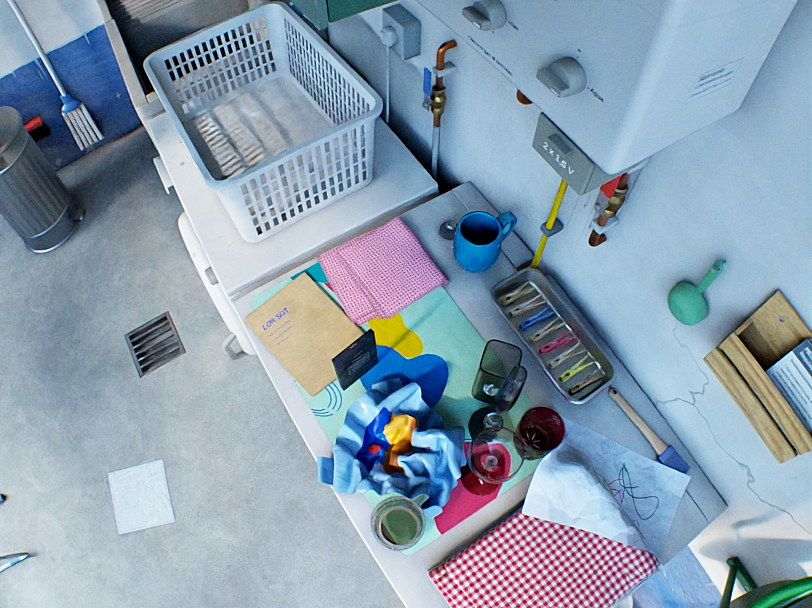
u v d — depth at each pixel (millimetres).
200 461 1727
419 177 1195
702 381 798
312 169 1199
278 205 1153
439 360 987
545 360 990
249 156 1218
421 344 1001
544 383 971
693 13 311
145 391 1833
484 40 507
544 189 951
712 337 734
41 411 1776
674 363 846
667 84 373
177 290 2023
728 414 769
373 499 873
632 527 791
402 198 1167
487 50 512
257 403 1827
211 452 1743
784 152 487
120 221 2175
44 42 1799
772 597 553
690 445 901
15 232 2155
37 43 1736
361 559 1600
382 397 925
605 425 935
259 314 1019
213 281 1147
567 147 489
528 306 1026
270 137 1246
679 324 791
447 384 967
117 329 1942
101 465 1700
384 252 1077
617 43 364
